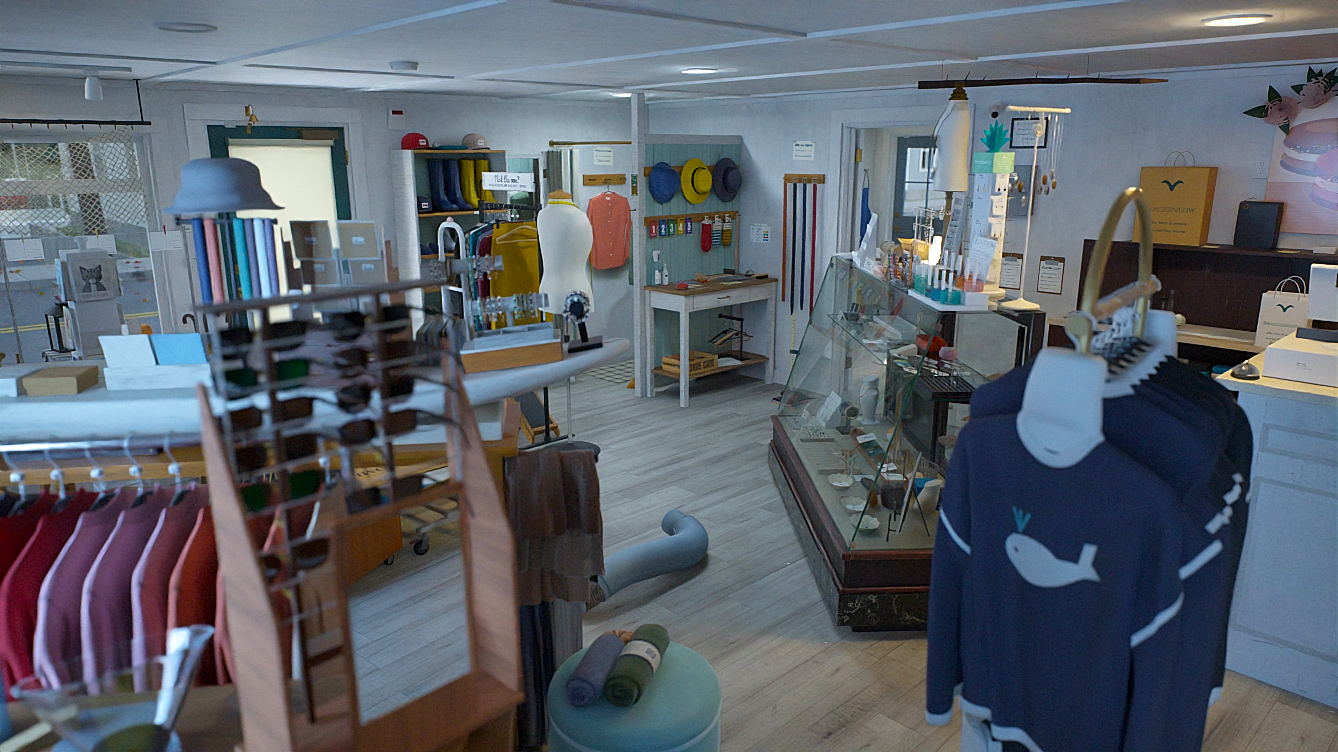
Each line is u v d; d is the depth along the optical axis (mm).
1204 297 4769
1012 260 5514
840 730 2856
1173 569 1479
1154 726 1556
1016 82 3848
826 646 3341
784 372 7052
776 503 4696
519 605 2582
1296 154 4342
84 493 1749
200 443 1681
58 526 1641
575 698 2267
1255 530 3053
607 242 7553
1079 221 5187
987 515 1810
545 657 2696
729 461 5333
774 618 3542
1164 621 1503
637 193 6349
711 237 6858
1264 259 4537
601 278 7664
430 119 6316
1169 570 1478
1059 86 5123
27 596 1522
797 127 6564
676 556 3821
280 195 5690
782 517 4517
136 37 3144
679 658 2490
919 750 2760
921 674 3161
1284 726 2871
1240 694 3040
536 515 2340
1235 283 4651
